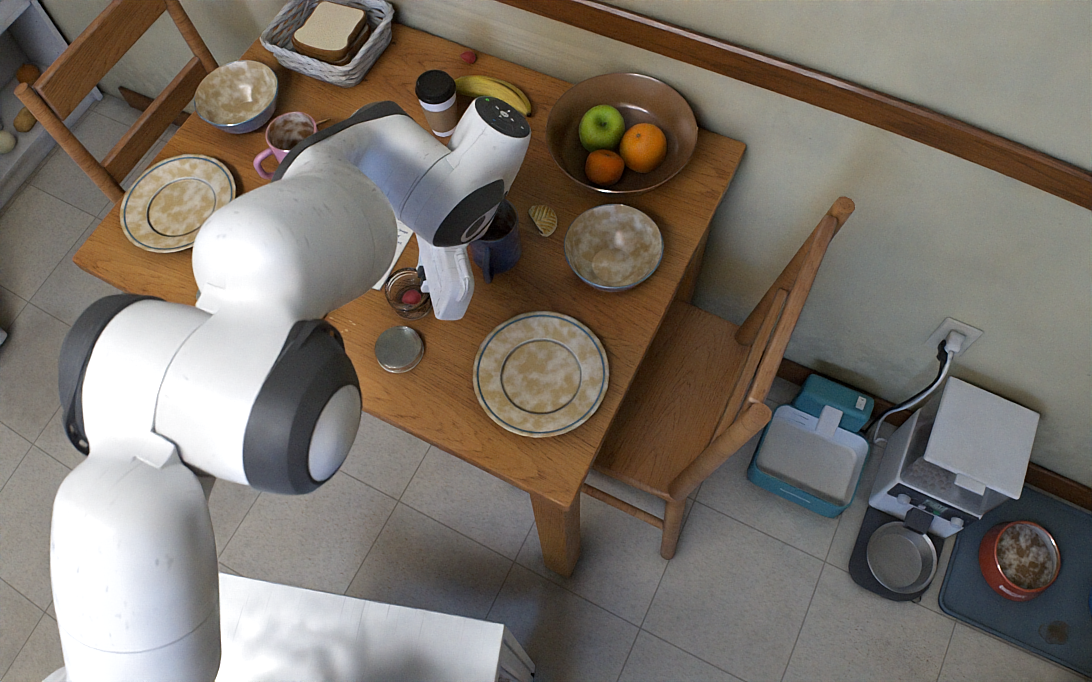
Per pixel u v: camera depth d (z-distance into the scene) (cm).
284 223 55.2
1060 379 142.5
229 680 96.3
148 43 205.3
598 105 127.6
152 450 50.8
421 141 84.8
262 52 147.9
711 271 169.5
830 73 112.6
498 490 183.7
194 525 50.5
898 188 124.6
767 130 127.9
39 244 223.2
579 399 112.4
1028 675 158.3
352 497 185.1
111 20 135.5
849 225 137.2
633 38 123.0
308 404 50.6
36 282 217.4
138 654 49.7
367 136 81.8
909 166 119.7
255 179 134.6
